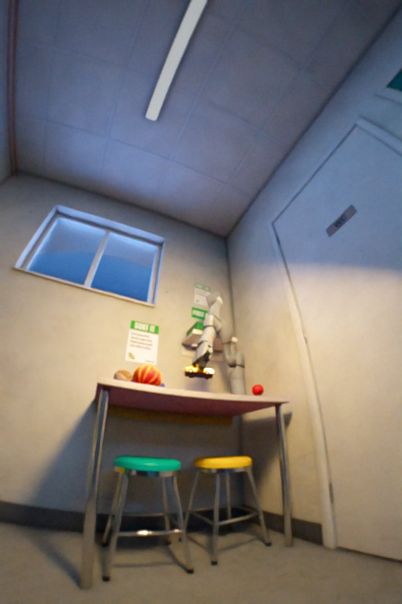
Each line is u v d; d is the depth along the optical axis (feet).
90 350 4.369
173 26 3.357
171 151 5.944
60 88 4.199
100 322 4.795
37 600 0.946
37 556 1.548
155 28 3.370
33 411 3.248
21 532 1.945
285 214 5.465
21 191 5.573
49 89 4.160
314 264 4.191
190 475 3.813
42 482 2.686
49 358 3.884
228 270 7.683
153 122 5.237
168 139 5.649
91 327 4.638
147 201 7.312
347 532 1.932
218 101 4.815
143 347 4.947
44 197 5.864
